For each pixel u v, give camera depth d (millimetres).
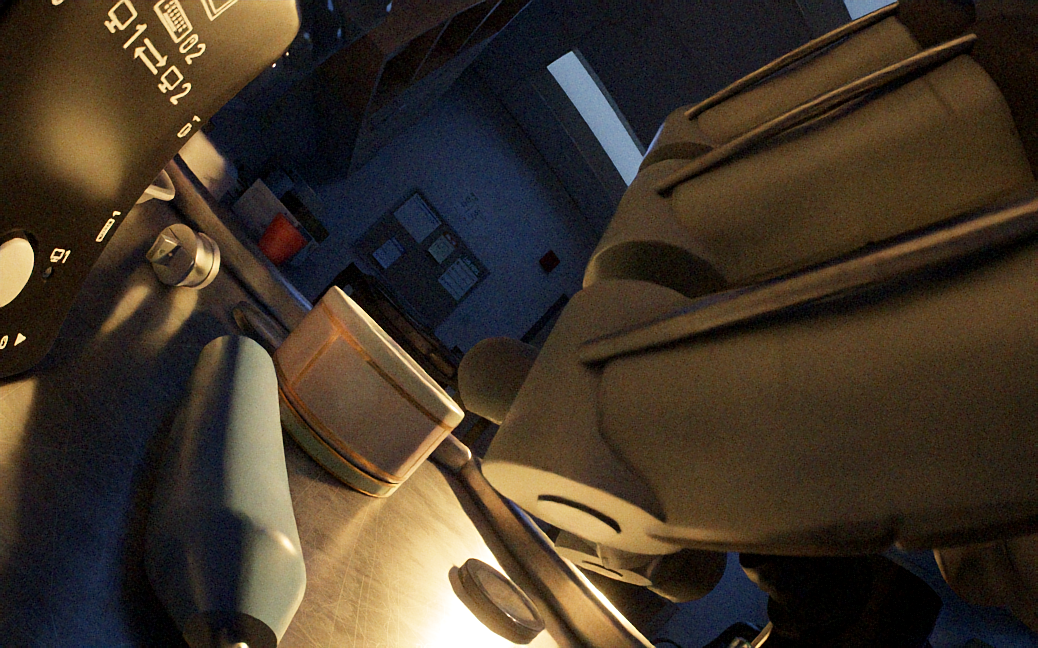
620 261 53
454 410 197
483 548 259
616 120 2238
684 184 50
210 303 184
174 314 133
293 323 298
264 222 885
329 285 1136
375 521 165
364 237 2550
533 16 1806
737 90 59
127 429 66
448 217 2802
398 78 1263
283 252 803
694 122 68
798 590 51
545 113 2530
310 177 2284
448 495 315
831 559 53
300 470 144
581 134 2542
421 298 2837
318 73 1123
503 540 311
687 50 1419
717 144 63
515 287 3171
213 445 60
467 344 3091
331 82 1117
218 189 546
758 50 1172
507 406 111
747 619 3770
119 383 73
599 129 2325
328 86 1169
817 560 52
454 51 1317
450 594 157
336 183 2379
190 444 58
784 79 52
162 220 186
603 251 53
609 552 53
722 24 1184
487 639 141
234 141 1107
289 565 54
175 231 137
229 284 244
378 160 2472
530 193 3047
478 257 2959
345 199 2436
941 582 2368
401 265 2716
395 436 178
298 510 118
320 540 115
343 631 84
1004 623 1385
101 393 63
